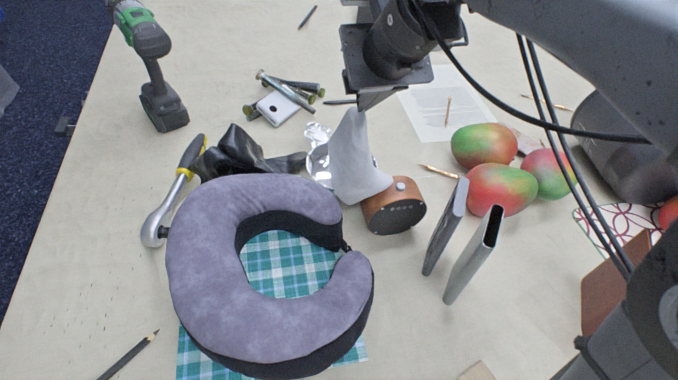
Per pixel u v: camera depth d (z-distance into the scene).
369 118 0.822
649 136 0.154
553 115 0.306
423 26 0.306
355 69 0.397
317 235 0.563
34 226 1.490
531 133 0.843
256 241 0.585
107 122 0.734
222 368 0.461
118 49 0.907
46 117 1.908
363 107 0.492
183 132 0.736
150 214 0.551
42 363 0.448
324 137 0.702
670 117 0.144
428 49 0.343
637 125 0.158
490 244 0.460
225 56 0.933
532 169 0.659
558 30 0.181
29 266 0.525
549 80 1.006
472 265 0.462
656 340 0.157
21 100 1.975
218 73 0.882
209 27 1.021
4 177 1.634
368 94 0.435
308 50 0.991
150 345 0.472
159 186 0.641
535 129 0.854
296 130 0.772
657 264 0.151
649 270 0.154
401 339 0.508
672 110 0.143
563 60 0.186
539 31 0.192
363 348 0.493
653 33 0.144
